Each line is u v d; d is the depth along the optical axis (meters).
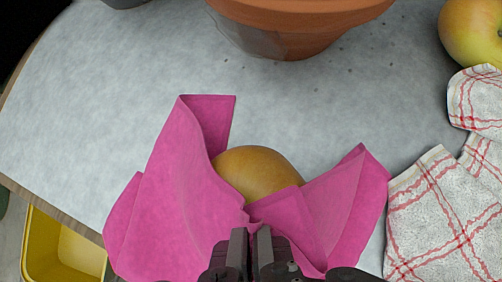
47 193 0.180
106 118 0.177
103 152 0.183
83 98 0.168
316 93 0.198
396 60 0.199
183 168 0.162
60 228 0.920
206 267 0.196
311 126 0.204
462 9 0.142
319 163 0.211
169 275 0.199
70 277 0.906
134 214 0.185
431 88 0.208
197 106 0.186
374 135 0.211
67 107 0.167
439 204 0.207
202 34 0.173
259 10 0.098
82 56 0.157
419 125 0.214
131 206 0.191
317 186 0.162
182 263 0.200
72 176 0.182
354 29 0.189
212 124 0.191
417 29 0.194
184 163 0.162
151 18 0.161
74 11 0.140
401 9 0.188
